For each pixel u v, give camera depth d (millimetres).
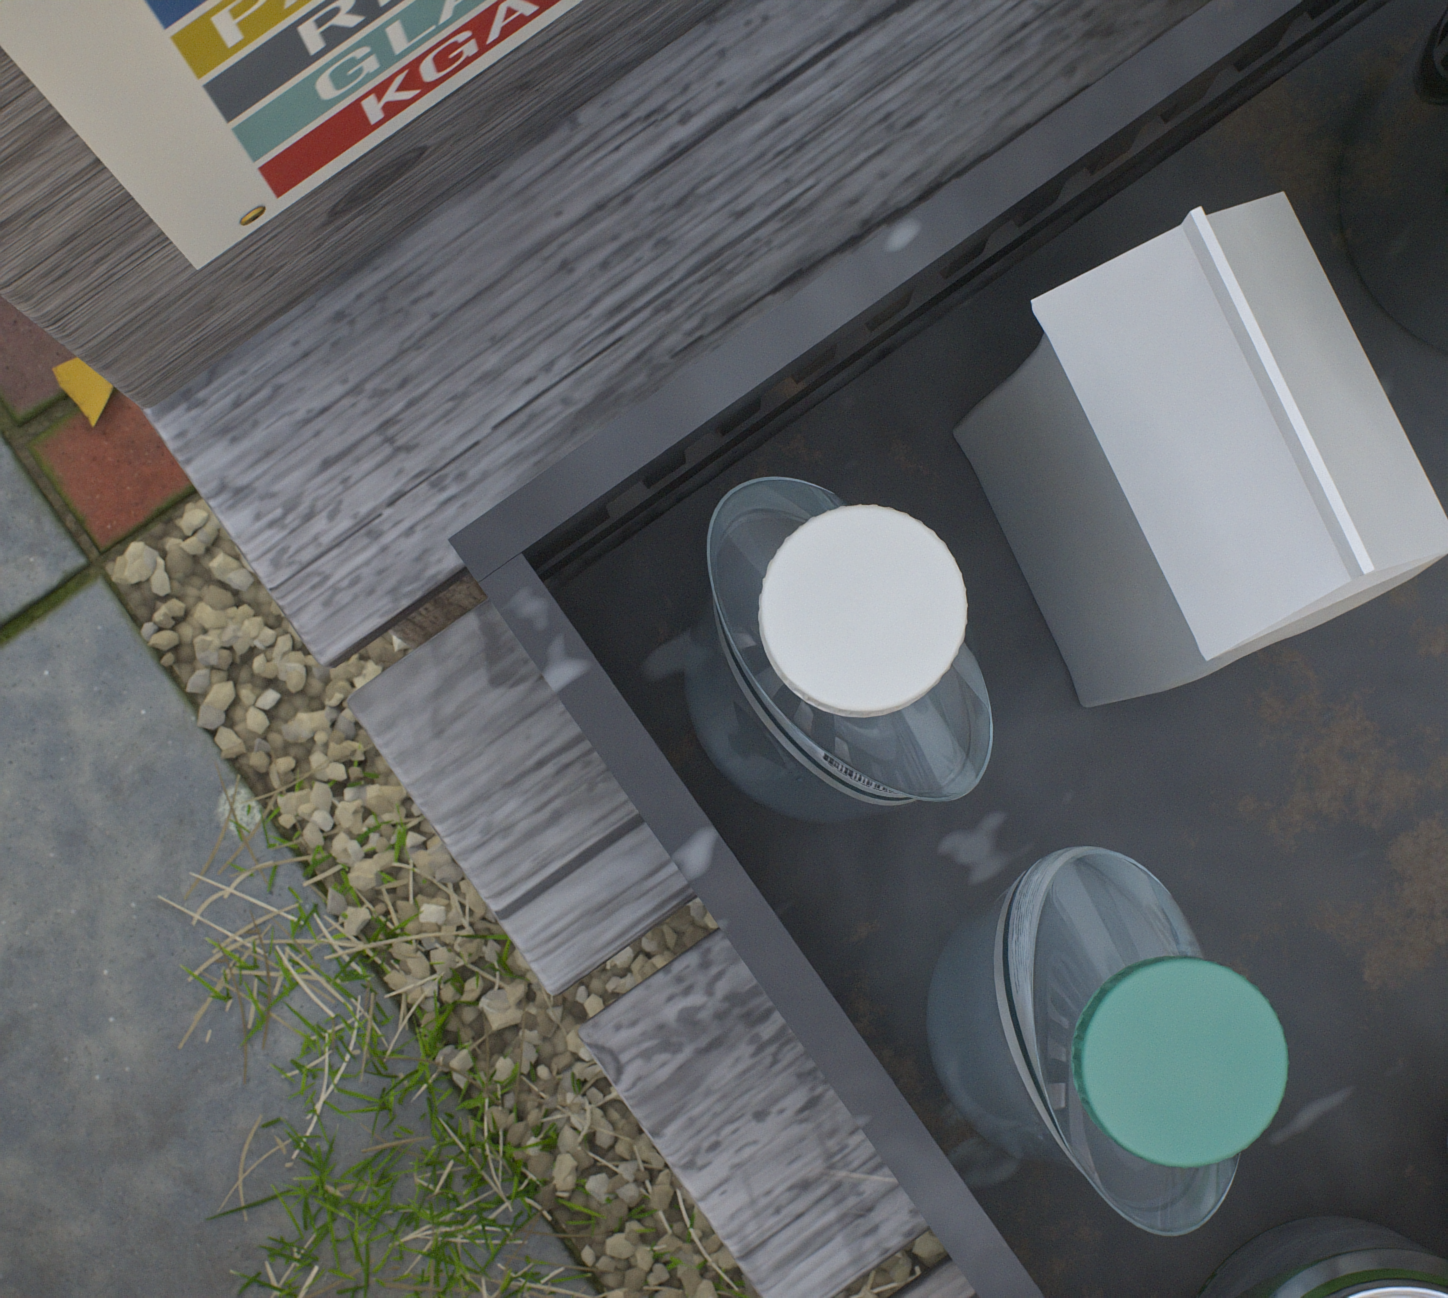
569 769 880
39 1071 1752
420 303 886
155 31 619
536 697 881
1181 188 882
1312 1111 869
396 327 886
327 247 848
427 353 886
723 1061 876
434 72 764
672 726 875
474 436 884
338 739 1758
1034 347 880
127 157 676
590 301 886
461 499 884
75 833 1759
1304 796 874
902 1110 756
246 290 835
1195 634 724
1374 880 872
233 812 1758
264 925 1756
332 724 1765
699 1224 1747
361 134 771
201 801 1760
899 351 880
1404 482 718
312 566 883
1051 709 875
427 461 884
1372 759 874
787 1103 875
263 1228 1748
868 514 656
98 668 1763
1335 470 698
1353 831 873
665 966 879
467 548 762
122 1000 1754
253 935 1756
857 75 889
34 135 630
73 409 1773
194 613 1768
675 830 759
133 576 1762
